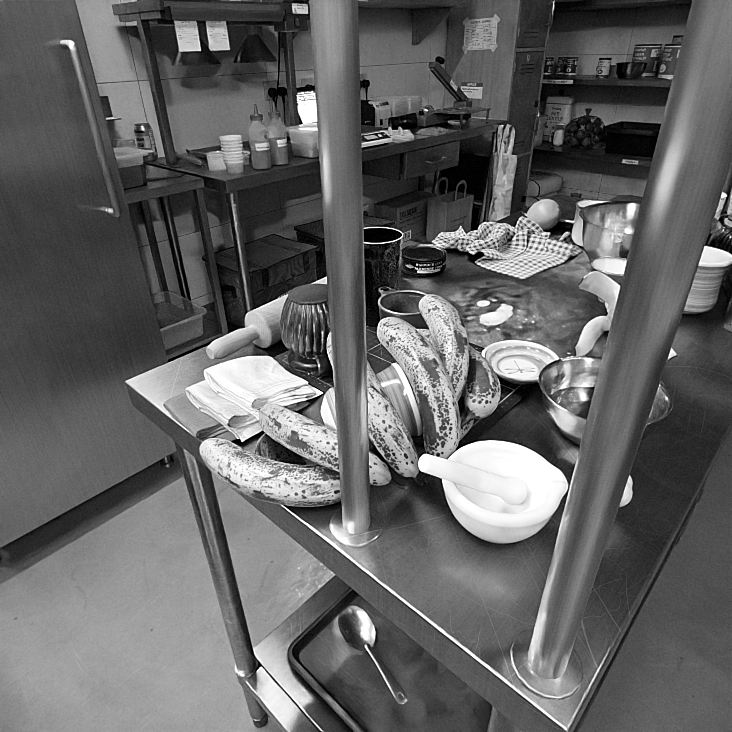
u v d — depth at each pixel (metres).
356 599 1.138
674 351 0.664
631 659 1.241
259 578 1.454
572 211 1.208
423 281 0.935
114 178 1.298
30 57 1.094
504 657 0.361
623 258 0.843
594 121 3.463
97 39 1.799
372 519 0.465
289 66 2.130
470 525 0.422
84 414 1.452
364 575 0.426
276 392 0.598
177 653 1.279
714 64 0.163
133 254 1.399
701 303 0.768
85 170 1.244
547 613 0.319
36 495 1.431
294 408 0.603
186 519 1.643
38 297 1.264
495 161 2.849
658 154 0.186
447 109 2.639
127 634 1.323
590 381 0.602
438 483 0.506
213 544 0.818
